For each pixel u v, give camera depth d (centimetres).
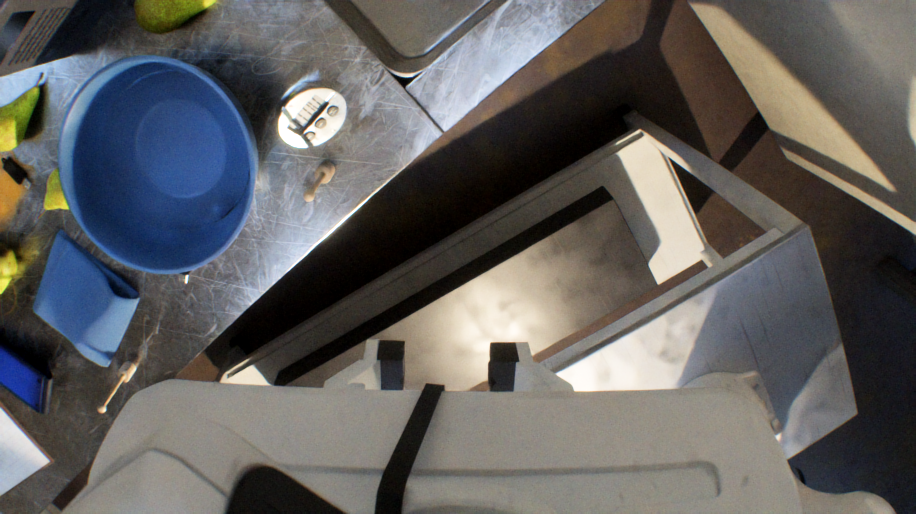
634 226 148.5
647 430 17.7
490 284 141.7
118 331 78.8
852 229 175.0
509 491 13.7
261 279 78.5
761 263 77.6
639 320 82.1
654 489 15.7
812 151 131.4
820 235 175.3
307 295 176.3
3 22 44.5
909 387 202.0
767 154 165.1
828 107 106.2
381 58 70.8
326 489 15.4
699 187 168.3
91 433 87.6
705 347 82.1
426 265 150.3
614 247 139.4
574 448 16.9
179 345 81.8
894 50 70.0
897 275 170.3
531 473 16.2
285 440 16.7
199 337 81.4
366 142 72.5
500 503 13.3
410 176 164.4
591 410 18.6
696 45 153.2
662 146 127.4
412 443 15.4
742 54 131.1
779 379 85.0
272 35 67.2
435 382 151.0
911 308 187.9
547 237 137.9
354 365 22.0
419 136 72.5
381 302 153.6
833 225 174.2
